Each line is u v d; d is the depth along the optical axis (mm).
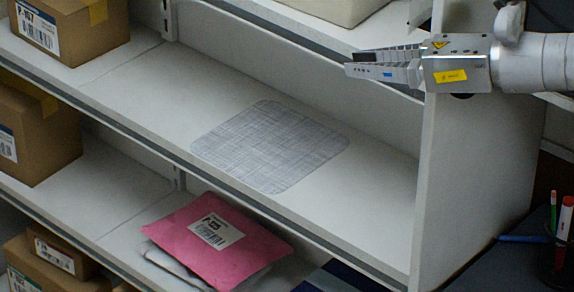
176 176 2622
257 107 2226
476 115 1730
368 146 2131
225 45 2326
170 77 2310
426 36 1737
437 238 1798
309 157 2102
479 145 1779
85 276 2690
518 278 1853
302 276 2418
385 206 1995
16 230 2951
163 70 2330
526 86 1447
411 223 1959
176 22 2399
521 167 1933
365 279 2203
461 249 1882
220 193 2564
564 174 1948
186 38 2401
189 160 2119
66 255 2681
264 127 2175
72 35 2290
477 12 1605
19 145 2590
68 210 2586
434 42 1507
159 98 2252
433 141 1660
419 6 1726
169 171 2661
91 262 2690
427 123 1643
